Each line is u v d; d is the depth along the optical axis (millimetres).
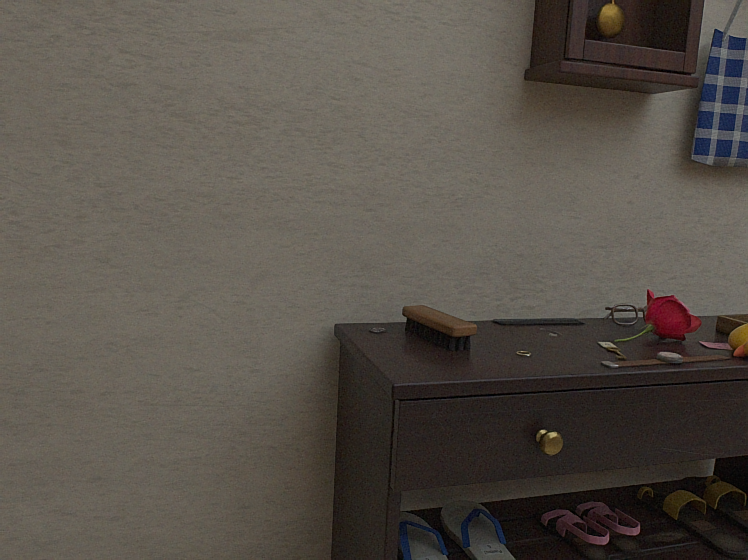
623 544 1099
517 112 1141
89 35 929
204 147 1002
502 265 1187
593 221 1226
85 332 1001
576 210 1211
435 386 814
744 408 976
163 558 1103
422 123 1095
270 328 1084
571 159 1188
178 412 1065
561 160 1183
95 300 997
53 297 979
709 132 1214
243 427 1102
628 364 924
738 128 1228
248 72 1000
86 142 953
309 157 1051
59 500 1036
